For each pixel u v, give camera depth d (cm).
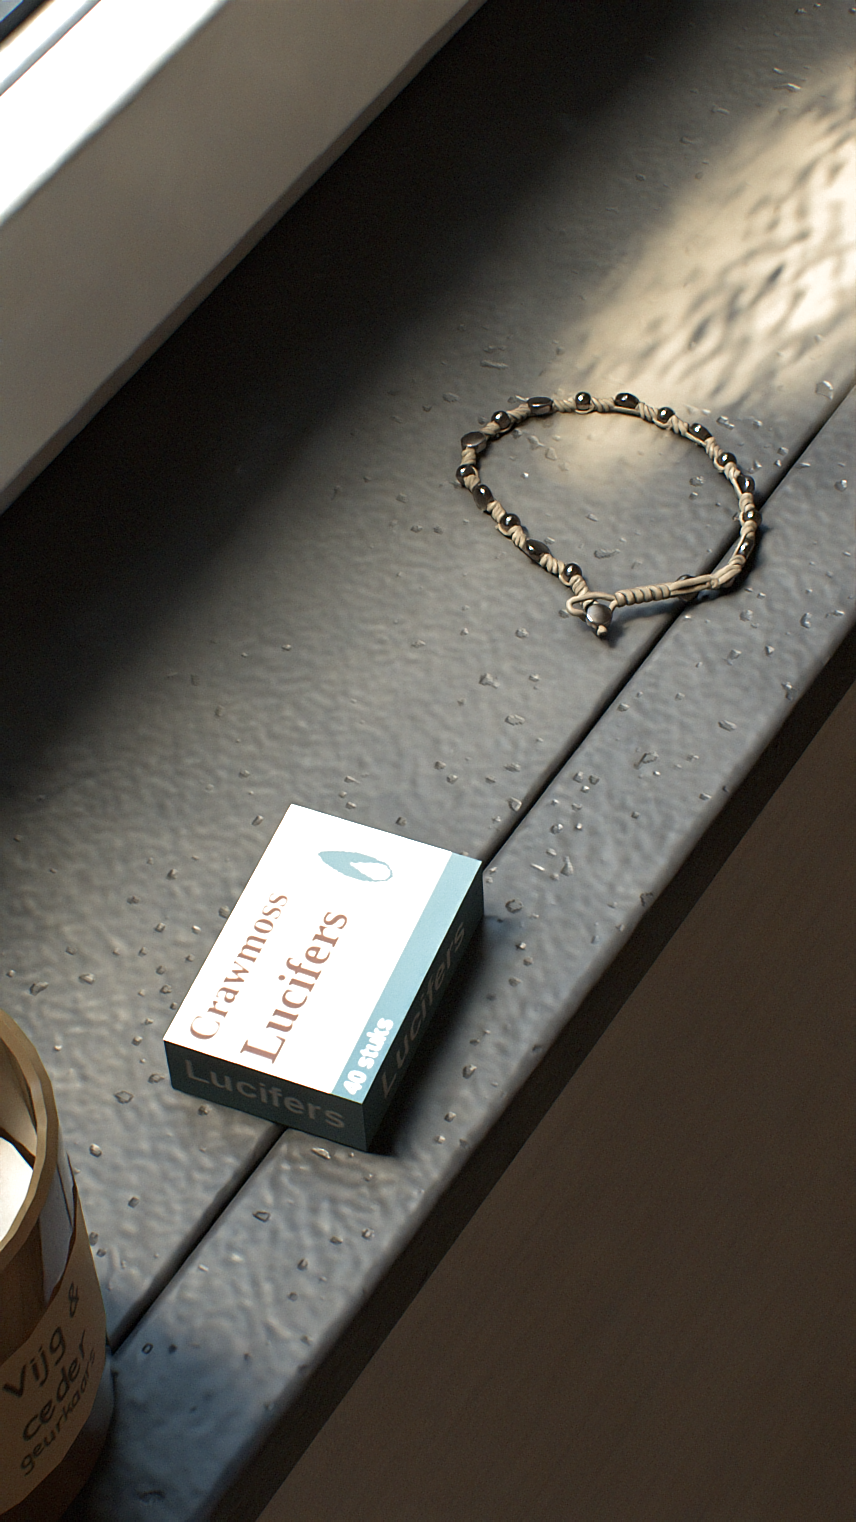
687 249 69.6
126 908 59.6
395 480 65.8
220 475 66.1
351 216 70.6
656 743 61.5
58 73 58.7
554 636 63.2
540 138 71.9
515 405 67.0
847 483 65.3
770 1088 85.2
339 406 67.2
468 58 73.6
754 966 79.2
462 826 60.4
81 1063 57.6
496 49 73.8
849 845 82.2
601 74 73.1
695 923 73.6
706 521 64.8
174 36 59.5
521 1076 57.1
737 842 62.2
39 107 58.2
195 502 65.7
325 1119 56.0
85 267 59.7
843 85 72.6
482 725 61.9
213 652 63.3
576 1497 84.9
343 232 70.3
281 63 62.8
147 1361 54.0
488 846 60.2
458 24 73.7
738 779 61.0
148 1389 53.7
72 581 64.5
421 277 69.4
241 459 66.4
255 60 61.9
